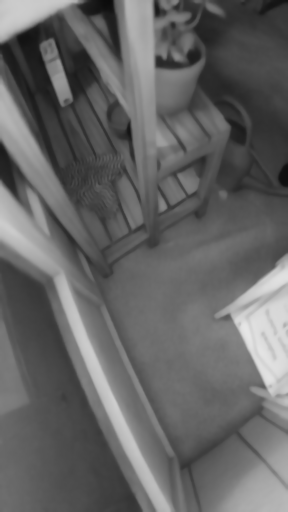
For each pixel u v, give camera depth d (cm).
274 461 45.9
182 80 43.2
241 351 80.3
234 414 74.9
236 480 48.4
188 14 33.4
